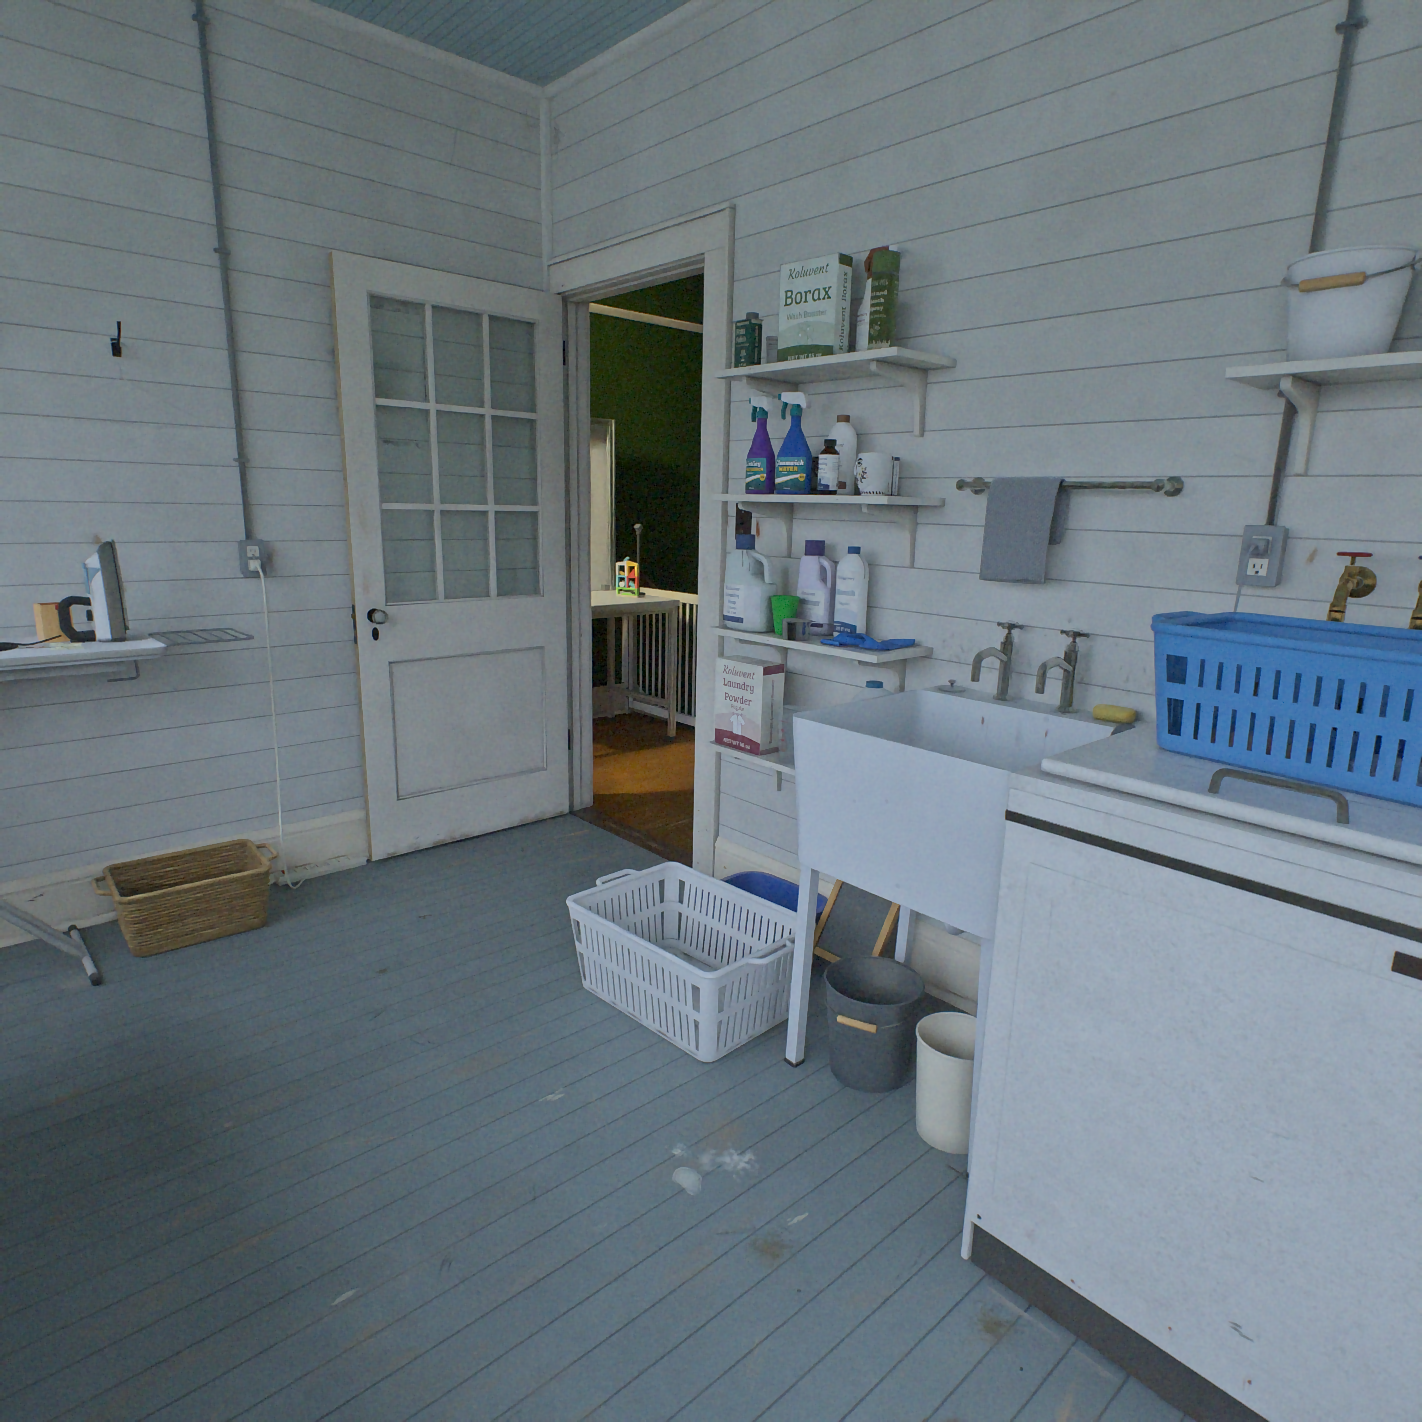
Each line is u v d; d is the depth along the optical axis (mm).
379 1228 1645
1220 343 1773
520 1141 1877
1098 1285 1378
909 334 2288
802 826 1988
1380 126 1548
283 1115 1938
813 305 2281
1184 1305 1278
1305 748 1252
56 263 2441
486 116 3142
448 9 2727
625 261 3040
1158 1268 1300
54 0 2342
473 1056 2158
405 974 2520
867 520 2464
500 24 2806
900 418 2342
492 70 3098
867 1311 1500
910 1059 2188
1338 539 1673
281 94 2719
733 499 2499
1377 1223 1084
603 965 2360
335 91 2815
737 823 3034
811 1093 2052
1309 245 1645
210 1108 1954
